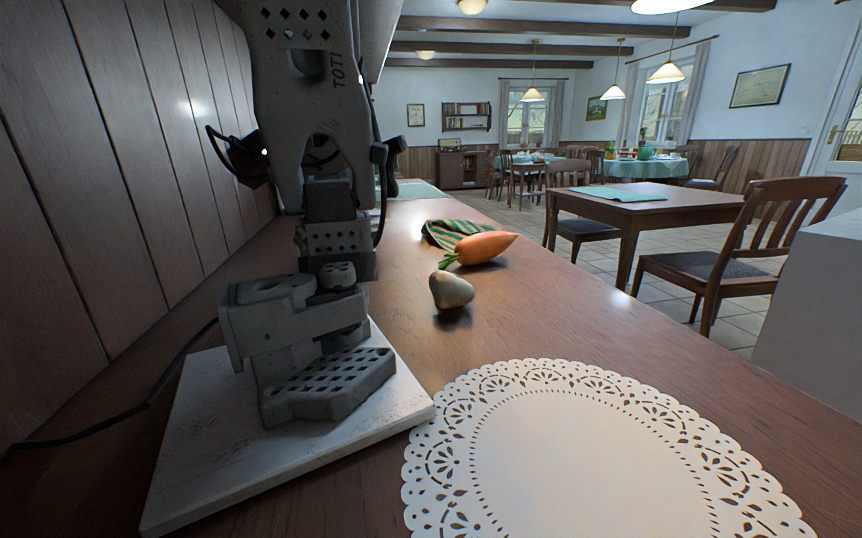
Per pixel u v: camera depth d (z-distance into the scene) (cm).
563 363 25.9
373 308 35.7
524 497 16.3
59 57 25.7
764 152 422.6
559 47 572.6
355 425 19.5
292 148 19.7
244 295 19.6
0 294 20.0
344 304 21.9
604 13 433.0
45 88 24.3
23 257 21.5
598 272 279.7
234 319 18.5
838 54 350.7
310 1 15.0
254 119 74.3
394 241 59.7
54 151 24.5
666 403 21.9
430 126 733.9
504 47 554.8
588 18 449.5
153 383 25.3
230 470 17.0
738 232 130.7
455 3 386.8
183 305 37.7
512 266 46.3
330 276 21.7
